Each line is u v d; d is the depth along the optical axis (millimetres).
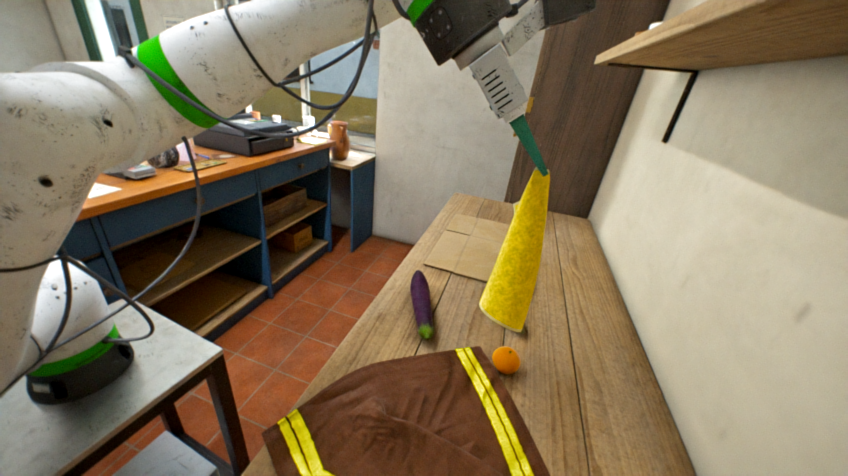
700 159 677
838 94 407
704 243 597
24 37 3092
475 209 1375
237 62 420
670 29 413
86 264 1067
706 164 652
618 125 1273
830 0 226
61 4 3108
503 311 472
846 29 293
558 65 1258
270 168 1765
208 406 1396
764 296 442
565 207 1467
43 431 545
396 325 699
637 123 1112
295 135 450
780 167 468
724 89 653
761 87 548
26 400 588
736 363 461
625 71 1198
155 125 400
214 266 1586
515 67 2076
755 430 407
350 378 567
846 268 349
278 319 1904
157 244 1708
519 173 1473
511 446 489
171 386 641
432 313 747
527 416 537
